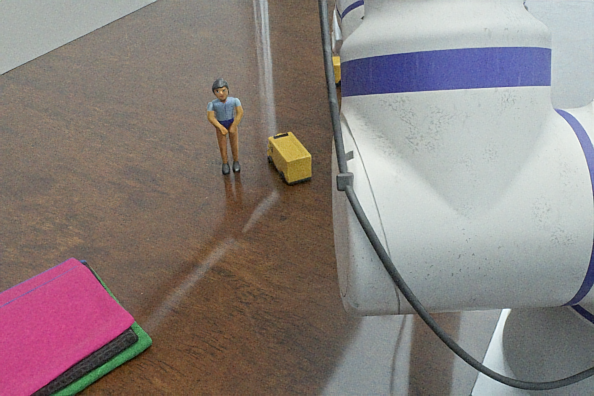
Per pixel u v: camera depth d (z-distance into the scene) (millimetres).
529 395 566
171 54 1273
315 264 740
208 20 1429
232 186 878
